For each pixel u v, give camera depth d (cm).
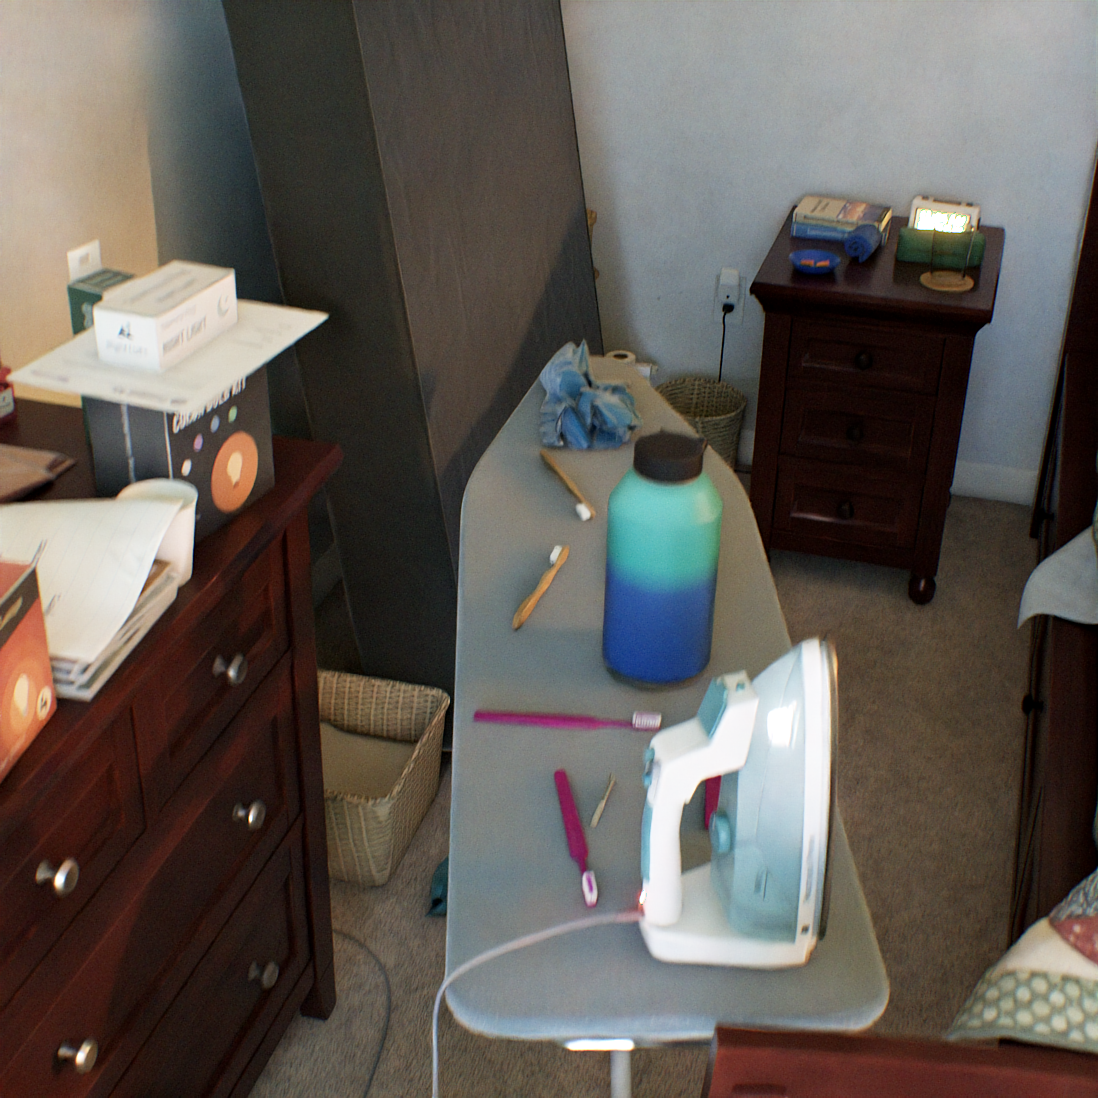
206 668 182.9
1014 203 349.5
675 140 363.8
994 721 304.4
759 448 332.4
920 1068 112.1
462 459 271.7
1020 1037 160.5
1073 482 291.9
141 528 161.9
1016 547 361.7
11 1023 151.9
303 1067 229.2
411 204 249.8
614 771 162.2
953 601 341.3
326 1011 236.0
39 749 144.9
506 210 290.1
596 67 361.2
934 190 353.0
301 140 239.2
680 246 374.9
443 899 254.6
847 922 144.0
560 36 317.7
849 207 340.0
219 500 179.2
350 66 232.0
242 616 190.1
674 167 366.7
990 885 264.9
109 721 153.1
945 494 325.7
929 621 334.3
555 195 316.3
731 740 130.6
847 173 356.5
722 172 364.2
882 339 315.2
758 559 199.1
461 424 271.0
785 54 348.5
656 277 380.1
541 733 167.4
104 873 165.2
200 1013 195.9
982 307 304.3
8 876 147.5
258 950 210.8
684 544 165.7
